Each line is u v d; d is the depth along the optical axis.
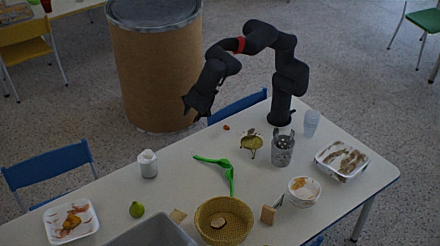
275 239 1.849
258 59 3.892
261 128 2.337
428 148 3.114
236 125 2.353
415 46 4.067
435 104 3.465
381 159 2.181
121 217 1.925
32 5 3.399
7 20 3.230
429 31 3.563
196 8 2.764
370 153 2.210
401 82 3.667
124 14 2.684
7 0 3.459
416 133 3.224
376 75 3.735
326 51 3.991
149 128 3.170
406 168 2.976
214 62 1.641
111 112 3.373
